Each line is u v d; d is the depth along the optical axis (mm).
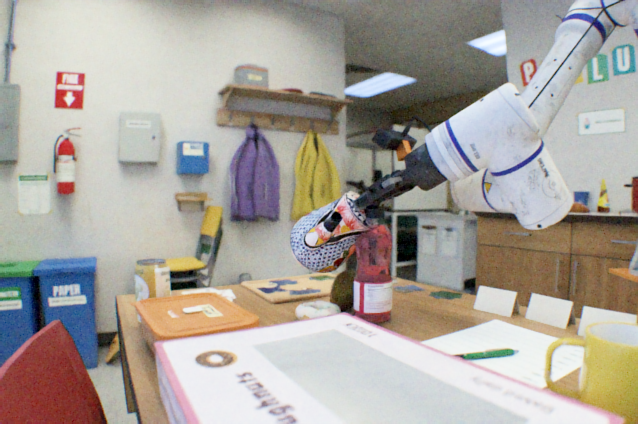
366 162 5991
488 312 746
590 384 329
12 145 1930
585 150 2011
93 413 513
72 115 2172
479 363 503
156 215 2480
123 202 2363
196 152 2493
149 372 479
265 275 2907
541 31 2188
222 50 2673
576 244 1709
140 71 2381
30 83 2027
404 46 3880
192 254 2615
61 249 2163
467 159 582
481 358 517
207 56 2618
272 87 2893
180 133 2546
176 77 2511
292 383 333
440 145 596
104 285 2305
